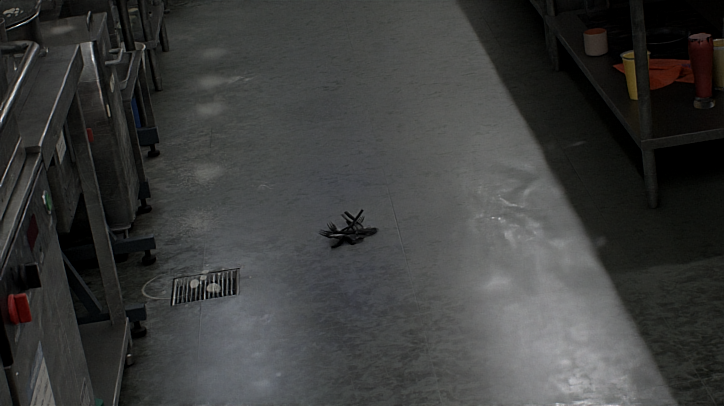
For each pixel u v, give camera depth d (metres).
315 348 4.116
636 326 3.971
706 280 4.162
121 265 4.851
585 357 3.855
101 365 3.913
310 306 4.367
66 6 5.505
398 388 3.844
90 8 5.514
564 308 4.127
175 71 6.874
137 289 4.656
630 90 4.936
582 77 5.962
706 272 4.208
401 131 5.671
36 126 3.288
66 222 4.297
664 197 4.738
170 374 4.095
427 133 5.609
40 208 3.042
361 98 6.114
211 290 4.567
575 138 5.339
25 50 3.080
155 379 4.080
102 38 4.805
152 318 4.444
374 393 3.837
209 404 3.907
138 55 5.620
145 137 5.771
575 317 4.068
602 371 3.776
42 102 3.454
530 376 3.805
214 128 6.023
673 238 4.447
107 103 4.727
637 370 3.756
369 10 7.395
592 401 3.648
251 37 7.238
